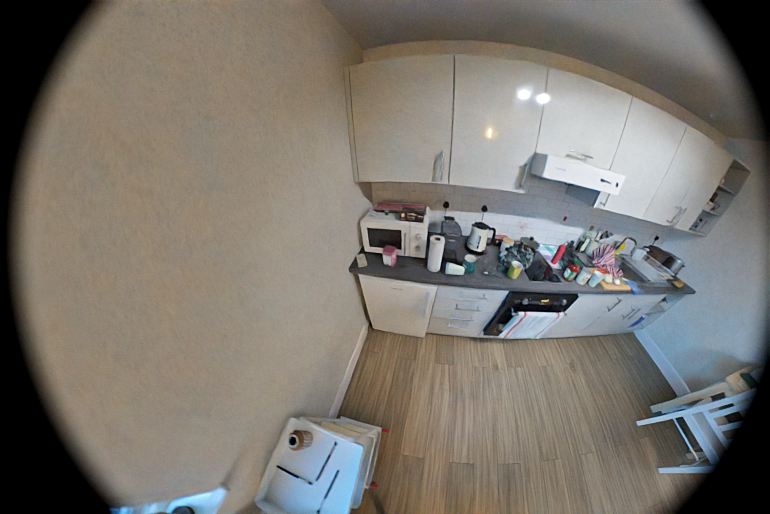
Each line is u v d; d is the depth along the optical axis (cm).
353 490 24.0
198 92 16.4
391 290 110.3
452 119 71.0
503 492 37.3
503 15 35.6
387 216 112.0
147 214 13.7
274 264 48.6
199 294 24.2
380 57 76.1
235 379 29.5
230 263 32.7
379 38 63.0
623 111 35.3
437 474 53.6
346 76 64.8
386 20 48.2
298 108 45.9
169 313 17.3
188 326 20.7
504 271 97.7
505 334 101.2
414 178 92.4
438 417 85.9
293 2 23.7
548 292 81.4
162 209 16.2
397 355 132.4
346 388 104.8
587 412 58.1
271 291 47.3
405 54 72.8
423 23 50.1
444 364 122.2
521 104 55.4
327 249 81.7
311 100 50.6
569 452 42.6
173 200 18.1
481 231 106.1
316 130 58.7
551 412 69.3
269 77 30.7
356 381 111.6
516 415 75.9
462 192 119.8
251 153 34.3
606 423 45.3
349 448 37.4
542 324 86.8
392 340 145.6
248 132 31.4
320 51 44.6
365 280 110.5
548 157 56.3
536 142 63.1
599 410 54.9
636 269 77.5
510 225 123.7
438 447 68.2
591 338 107.3
